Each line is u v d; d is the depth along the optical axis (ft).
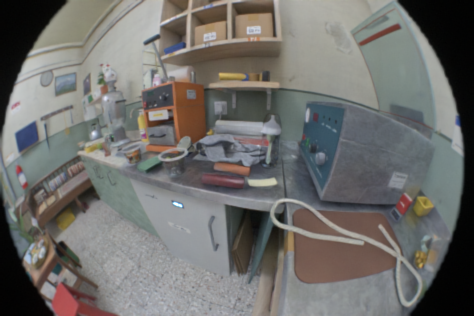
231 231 1.805
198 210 1.492
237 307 1.902
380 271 0.301
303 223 0.798
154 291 2.007
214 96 2.571
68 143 3.732
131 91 3.022
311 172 1.281
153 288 2.073
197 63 2.304
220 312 1.785
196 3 1.187
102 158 2.348
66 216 2.882
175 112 1.691
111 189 2.949
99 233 3.062
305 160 1.556
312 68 1.790
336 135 0.769
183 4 1.400
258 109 2.464
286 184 1.245
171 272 2.591
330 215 0.822
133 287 1.916
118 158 2.300
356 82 1.569
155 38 1.128
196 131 2.295
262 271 2.478
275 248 3.015
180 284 2.333
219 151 1.610
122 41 2.225
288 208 0.960
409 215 0.513
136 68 2.632
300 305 0.350
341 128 0.701
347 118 0.630
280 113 2.377
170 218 1.819
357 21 0.813
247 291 2.261
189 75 1.967
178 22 1.437
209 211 1.439
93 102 2.853
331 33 1.273
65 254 1.211
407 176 0.538
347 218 0.760
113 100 2.448
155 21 1.849
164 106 1.687
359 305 0.210
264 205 1.062
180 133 1.860
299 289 0.428
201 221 1.586
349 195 0.843
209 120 2.850
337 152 0.757
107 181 2.822
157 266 2.666
